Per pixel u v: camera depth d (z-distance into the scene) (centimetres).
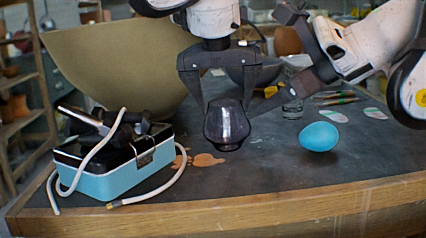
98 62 70.7
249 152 67.5
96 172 51.5
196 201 51.4
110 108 87.2
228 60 58.6
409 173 51.6
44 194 56.5
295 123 81.1
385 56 47.6
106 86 75.8
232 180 57.1
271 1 350.8
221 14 50.8
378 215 56.8
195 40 75.3
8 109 236.7
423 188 49.9
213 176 59.1
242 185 55.1
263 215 50.0
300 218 50.4
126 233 50.4
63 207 52.0
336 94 98.4
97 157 54.3
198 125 86.2
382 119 77.8
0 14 342.5
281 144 69.8
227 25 52.4
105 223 49.8
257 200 50.1
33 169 248.5
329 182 52.9
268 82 113.7
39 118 287.4
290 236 57.2
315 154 63.5
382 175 52.6
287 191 51.6
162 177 60.3
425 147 60.1
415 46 38.0
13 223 49.7
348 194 49.5
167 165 65.0
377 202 50.2
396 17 44.3
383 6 46.9
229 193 53.1
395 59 46.5
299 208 49.8
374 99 94.3
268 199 50.0
